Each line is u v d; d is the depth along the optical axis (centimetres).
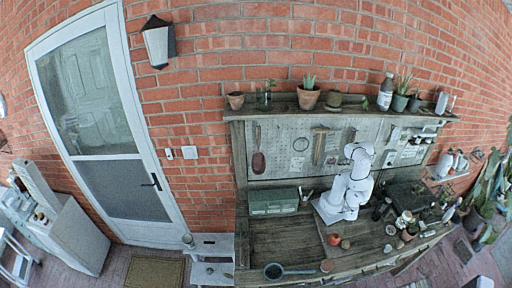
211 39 73.0
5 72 48.0
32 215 78.5
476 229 145.6
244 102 89.0
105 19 58.9
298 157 107.0
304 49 78.4
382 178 121.0
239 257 86.8
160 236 156.6
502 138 130.9
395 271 135.8
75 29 56.6
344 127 98.2
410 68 83.6
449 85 89.0
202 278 128.6
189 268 155.8
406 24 69.7
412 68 83.5
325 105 83.8
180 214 135.6
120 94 81.1
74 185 113.8
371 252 86.3
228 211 135.8
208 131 97.9
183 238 124.0
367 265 80.4
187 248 127.0
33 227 76.8
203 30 70.4
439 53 77.2
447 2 57.8
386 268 127.5
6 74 49.5
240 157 102.6
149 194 122.7
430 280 120.3
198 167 110.8
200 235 137.5
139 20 63.1
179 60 76.3
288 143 101.3
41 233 77.1
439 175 117.7
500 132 122.8
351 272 85.7
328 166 112.9
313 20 71.2
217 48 75.5
